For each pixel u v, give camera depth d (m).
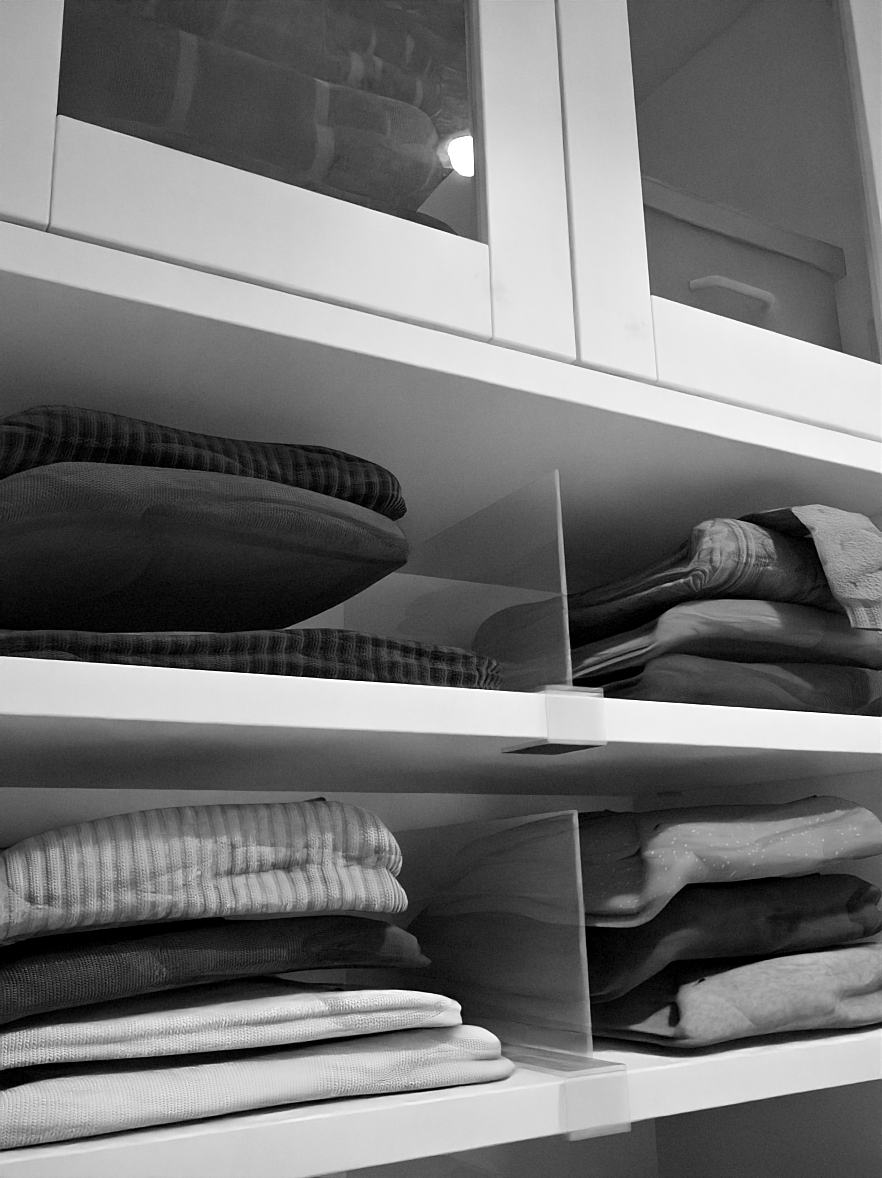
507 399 0.673
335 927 0.585
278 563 0.621
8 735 0.544
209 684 0.524
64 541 0.560
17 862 0.498
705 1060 0.622
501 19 0.722
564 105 0.736
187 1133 0.476
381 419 0.698
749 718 0.698
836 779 0.922
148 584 0.651
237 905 0.537
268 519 0.568
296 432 0.714
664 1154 1.047
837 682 0.774
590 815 0.950
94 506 0.531
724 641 0.761
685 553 0.813
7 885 0.488
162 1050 0.500
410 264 0.639
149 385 0.641
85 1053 0.487
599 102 0.753
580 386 0.685
